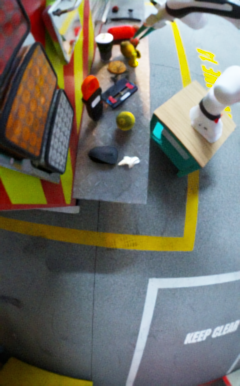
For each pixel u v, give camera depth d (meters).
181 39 1.193
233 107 1.153
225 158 1.143
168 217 1.144
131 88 0.593
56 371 1.116
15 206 0.247
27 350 1.134
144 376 1.088
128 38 0.608
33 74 0.179
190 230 1.135
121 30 0.551
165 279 1.128
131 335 1.118
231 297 1.097
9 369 0.866
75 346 1.126
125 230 1.150
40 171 0.304
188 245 1.132
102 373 1.104
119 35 0.575
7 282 1.164
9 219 1.179
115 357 1.111
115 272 1.142
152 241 1.142
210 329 1.090
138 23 0.628
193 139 0.767
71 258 1.155
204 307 1.106
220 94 0.427
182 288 1.121
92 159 0.589
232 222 1.125
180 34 1.197
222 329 1.084
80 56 0.440
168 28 1.204
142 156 0.601
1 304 1.159
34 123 0.220
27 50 0.154
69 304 1.143
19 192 0.256
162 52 1.191
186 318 1.108
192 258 1.128
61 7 0.165
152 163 1.159
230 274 1.108
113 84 0.614
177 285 1.123
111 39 0.480
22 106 0.177
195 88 0.776
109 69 0.608
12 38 0.104
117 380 1.094
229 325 1.082
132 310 1.127
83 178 0.604
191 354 1.084
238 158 1.139
